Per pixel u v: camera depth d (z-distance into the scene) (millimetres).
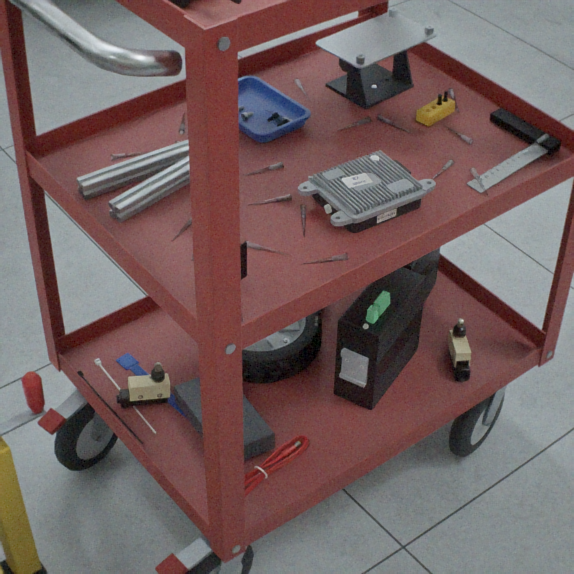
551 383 1737
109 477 1587
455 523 1531
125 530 1517
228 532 1250
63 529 1514
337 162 1319
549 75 2462
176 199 1261
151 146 1341
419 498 1565
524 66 2488
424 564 1479
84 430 1536
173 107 1407
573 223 1367
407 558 1487
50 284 1454
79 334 1535
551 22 2663
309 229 1222
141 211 1244
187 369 1516
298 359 1484
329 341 1560
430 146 1348
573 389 1727
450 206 1257
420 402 1474
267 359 1470
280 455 1392
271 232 1217
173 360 1528
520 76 2453
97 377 1502
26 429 1652
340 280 1124
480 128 1381
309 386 1495
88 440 1554
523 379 1743
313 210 1248
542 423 1673
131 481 1583
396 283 1449
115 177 1264
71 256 1958
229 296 1023
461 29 2615
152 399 1455
